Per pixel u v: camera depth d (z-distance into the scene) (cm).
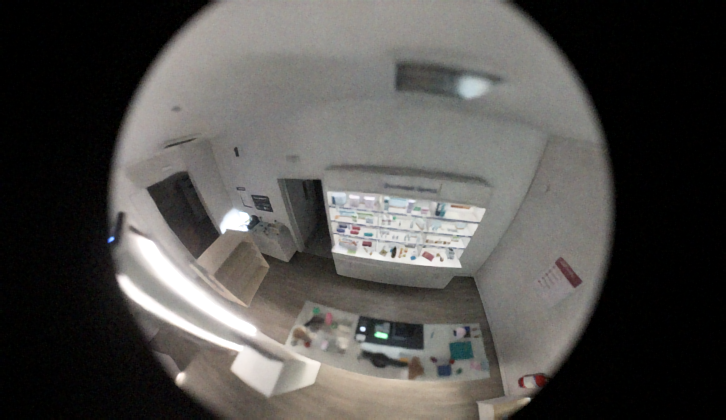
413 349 110.6
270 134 197.1
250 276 232.7
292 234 317.5
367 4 17.9
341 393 111.1
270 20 18.5
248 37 21.9
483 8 11.3
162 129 57.7
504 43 18.9
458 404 79.3
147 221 124.7
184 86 29.1
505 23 12.3
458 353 96.2
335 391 113.0
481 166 155.0
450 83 65.5
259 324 184.1
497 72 31.7
